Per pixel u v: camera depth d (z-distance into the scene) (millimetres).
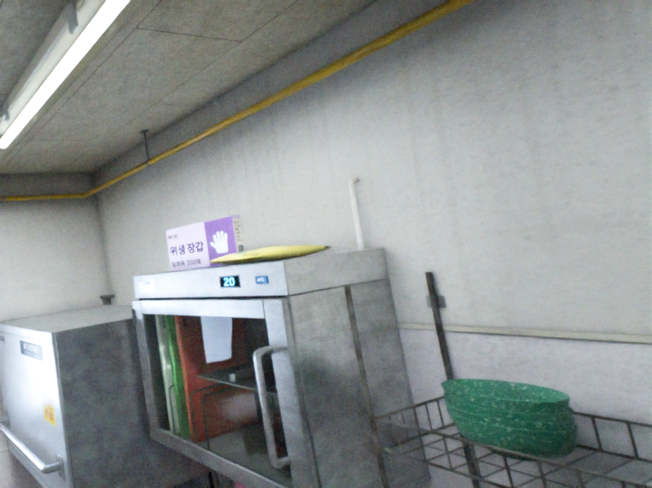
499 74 719
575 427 622
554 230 684
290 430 768
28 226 1780
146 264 1626
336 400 781
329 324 793
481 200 746
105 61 926
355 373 807
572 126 662
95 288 1877
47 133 1335
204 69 1027
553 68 674
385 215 868
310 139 989
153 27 820
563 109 668
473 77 744
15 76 942
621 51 625
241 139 1162
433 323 819
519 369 732
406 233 840
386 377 838
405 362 866
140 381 1212
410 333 853
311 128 984
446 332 804
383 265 868
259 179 1123
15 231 1756
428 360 833
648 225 617
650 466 642
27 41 812
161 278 1090
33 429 1337
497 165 727
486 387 713
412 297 843
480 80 738
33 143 1414
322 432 760
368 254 853
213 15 809
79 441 1123
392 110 843
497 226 733
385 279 867
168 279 1065
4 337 1538
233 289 874
